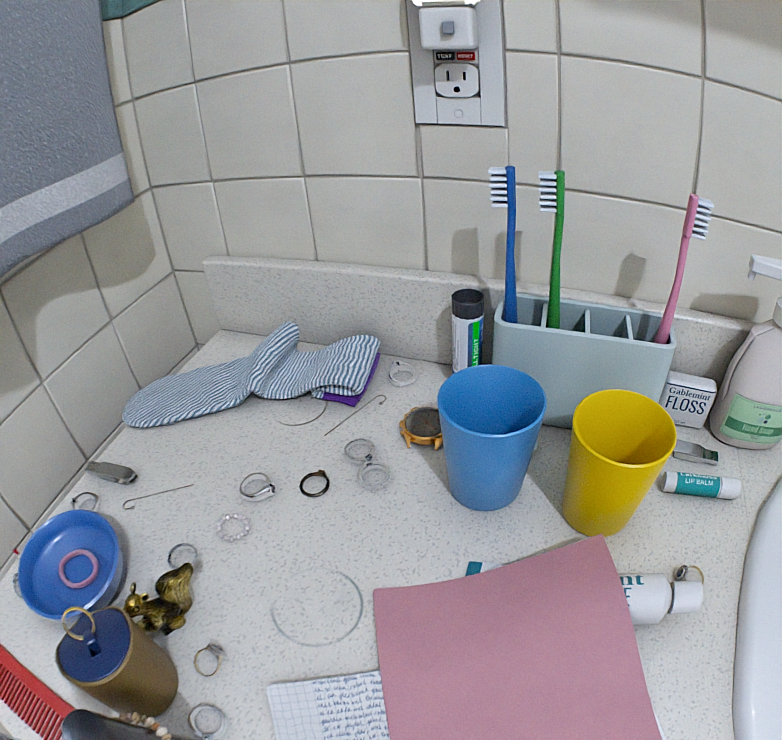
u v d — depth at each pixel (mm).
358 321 475
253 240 485
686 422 369
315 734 211
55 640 244
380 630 265
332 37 330
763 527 271
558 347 344
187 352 600
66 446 424
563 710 210
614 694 210
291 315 501
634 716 196
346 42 330
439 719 217
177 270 553
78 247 405
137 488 366
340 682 235
